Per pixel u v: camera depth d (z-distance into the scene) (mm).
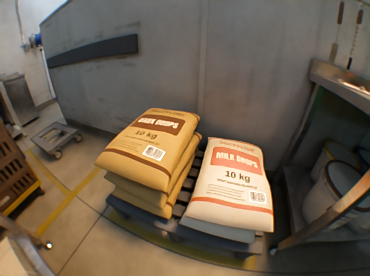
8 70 1277
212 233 476
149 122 643
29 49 1557
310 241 376
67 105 1390
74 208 700
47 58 1095
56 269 350
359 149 532
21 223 466
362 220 297
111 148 485
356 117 515
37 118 1806
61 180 868
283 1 413
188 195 693
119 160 451
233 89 731
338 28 330
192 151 719
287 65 566
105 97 1077
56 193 758
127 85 938
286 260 479
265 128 783
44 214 591
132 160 447
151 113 723
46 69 2081
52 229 530
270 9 457
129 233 642
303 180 666
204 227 487
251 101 731
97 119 1282
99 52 830
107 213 726
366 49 334
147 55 774
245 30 552
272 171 926
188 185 748
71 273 366
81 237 554
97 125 1339
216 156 624
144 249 576
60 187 810
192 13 578
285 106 674
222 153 635
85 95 1160
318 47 458
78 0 648
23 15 1155
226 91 750
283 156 835
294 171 733
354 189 222
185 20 607
